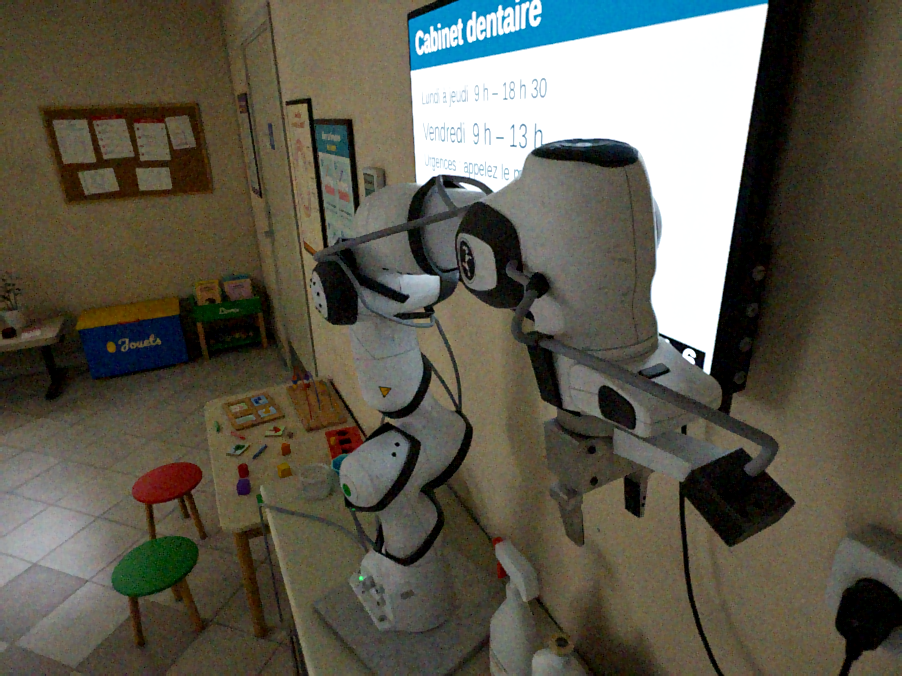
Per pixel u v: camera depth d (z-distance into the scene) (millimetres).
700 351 536
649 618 808
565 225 353
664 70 514
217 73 3975
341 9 1543
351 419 2355
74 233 3922
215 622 2035
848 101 450
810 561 557
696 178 504
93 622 2049
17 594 2181
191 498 2366
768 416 570
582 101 621
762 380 568
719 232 493
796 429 545
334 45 1662
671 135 520
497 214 417
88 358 3846
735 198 472
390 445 918
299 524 1346
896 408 460
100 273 4069
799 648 588
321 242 2262
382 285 764
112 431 3302
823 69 463
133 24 3685
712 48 466
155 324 3957
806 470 543
